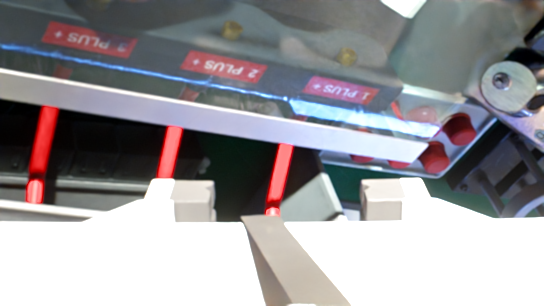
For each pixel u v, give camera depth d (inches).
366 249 5.79
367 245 5.86
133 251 5.52
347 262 5.58
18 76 15.30
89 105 16.55
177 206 7.36
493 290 5.29
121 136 23.43
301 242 5.84
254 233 5.66
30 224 5.87
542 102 25.19
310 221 25.15
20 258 5.27
